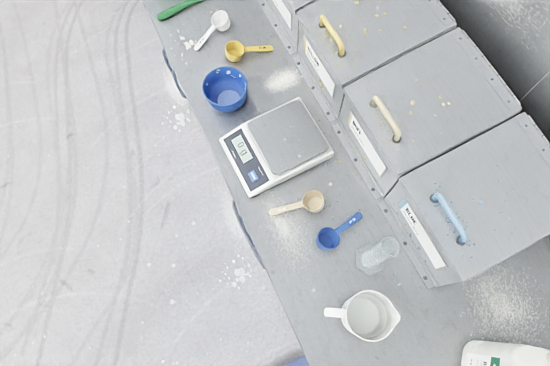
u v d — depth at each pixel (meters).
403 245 0.826
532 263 0.801
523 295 0.782
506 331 0.761
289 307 0.798
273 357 1.602
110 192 1.868
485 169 0.684
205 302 1.684
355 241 0.835
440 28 0.764
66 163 1.929
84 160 1.929
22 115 2.036
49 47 2.177
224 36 1.024
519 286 0.788
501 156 0.682
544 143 0.669
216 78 0.934
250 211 0.867
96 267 1.755
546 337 0.753
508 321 0.767
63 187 1.888
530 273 0.795
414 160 0.715
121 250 1.775
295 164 0.848
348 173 0.886
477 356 0.681
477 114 0.709
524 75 0.715
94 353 1.636
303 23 0.835
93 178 1.895
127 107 2.015
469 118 0.710
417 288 0.799
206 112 0.953
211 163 1.893
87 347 1.644
